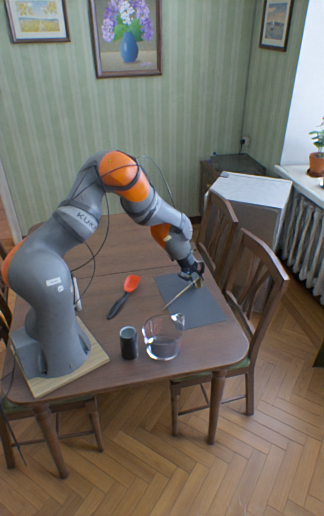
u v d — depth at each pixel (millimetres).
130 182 1151
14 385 1240
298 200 2589
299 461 1745
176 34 2747
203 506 1589
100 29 2616
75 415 1958
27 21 2498
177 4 2642
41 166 3069
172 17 2680
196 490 1643
